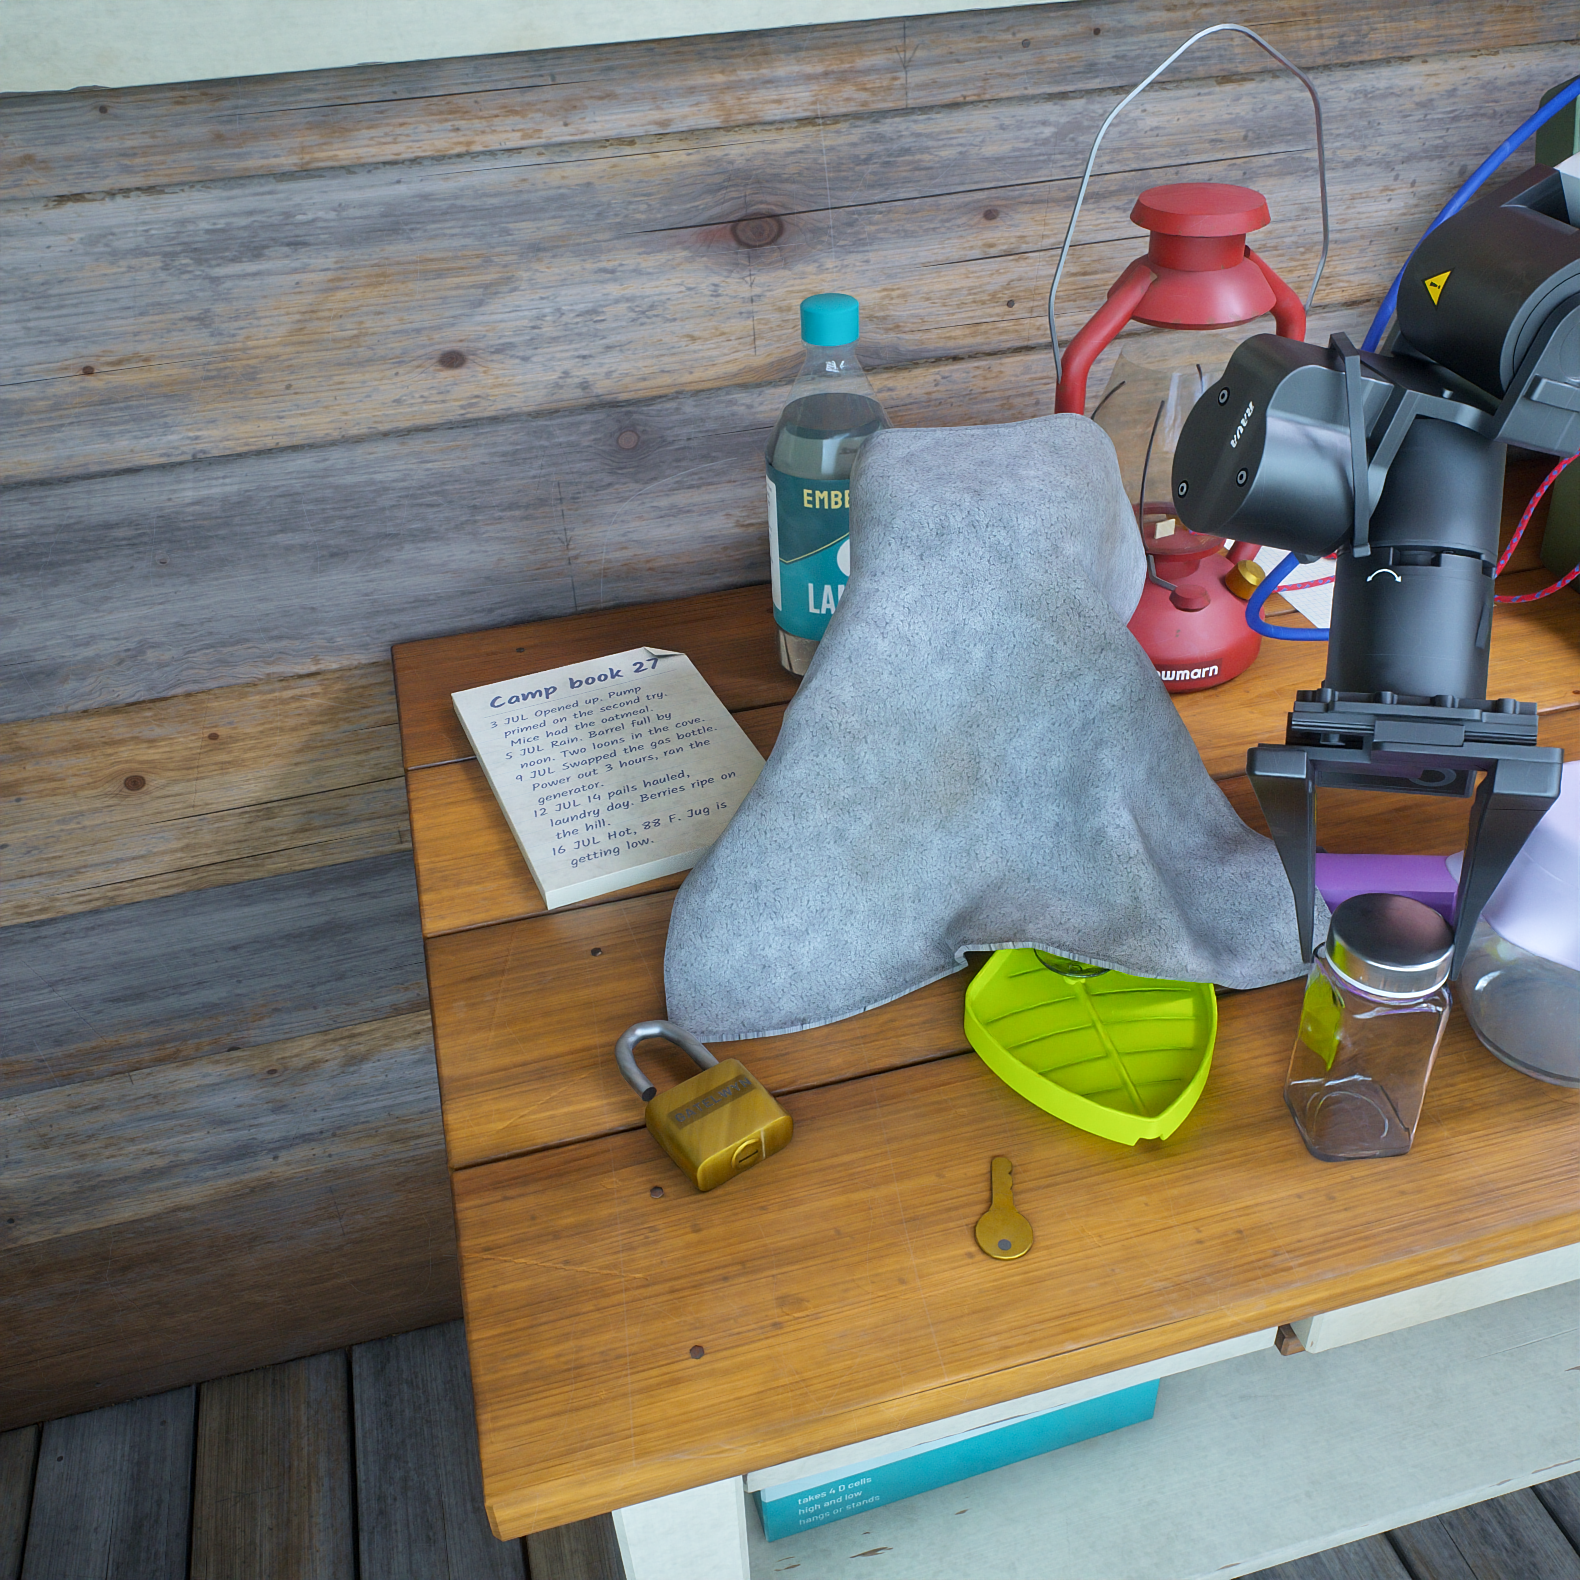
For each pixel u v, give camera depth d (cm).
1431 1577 122.4
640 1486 54.9
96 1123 122.3
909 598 73.1
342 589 102.5
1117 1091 66.6
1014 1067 67.3
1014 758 75.1
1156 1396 111.0
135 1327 135.9
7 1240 126.0
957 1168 64.6
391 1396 139.5
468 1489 131.8
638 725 91.9
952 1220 62.4
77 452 92.9
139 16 79.4
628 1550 64.7
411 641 105.7
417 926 119.8
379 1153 131.7
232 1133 126.4
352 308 92.8
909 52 92.8
